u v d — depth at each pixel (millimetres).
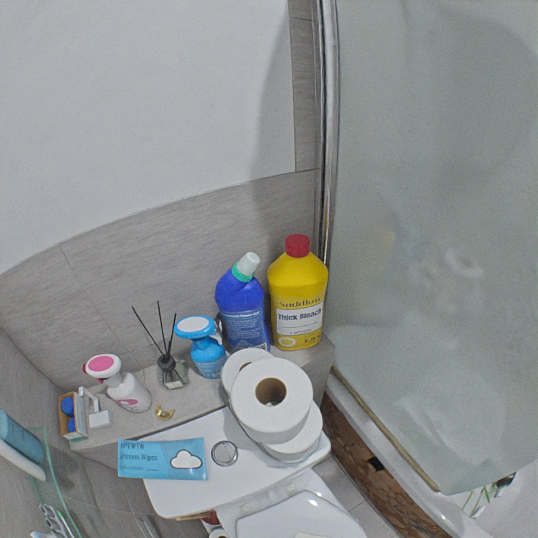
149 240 378
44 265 290
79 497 199
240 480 331
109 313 402
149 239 377
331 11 246
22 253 260
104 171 289
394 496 513
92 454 350
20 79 105
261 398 334
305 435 321
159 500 277
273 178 433
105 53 189
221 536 527
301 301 456
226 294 416
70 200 279
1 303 251
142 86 251
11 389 217
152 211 356
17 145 178
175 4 187
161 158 326
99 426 373
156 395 465
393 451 499
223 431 411
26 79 118
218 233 439
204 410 443
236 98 328
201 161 360
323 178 463
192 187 376
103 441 354
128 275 388
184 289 465
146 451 337
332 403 752
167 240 395
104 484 334
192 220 400
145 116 279
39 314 316
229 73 299
